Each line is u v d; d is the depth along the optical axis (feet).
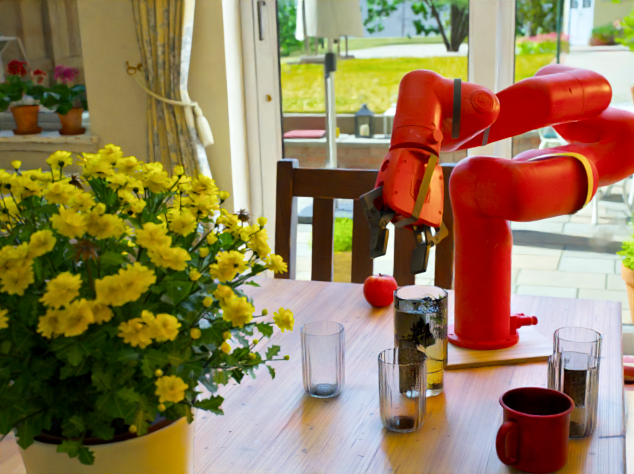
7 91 11.749
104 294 2.292
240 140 11.218
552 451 3.382
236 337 2.864
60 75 11.435
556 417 3.328
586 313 5.255
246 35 11.070
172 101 10.514
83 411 2.674
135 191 3.096
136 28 10.473
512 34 10.289
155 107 10.666
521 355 4.548
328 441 3.733
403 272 6.215
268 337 2.845
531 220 4.361
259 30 10.832
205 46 10.719
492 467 3.477
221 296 2.468
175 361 2.461
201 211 2.704
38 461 2.714
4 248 2.376
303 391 4.251
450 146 4.480
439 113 4.188
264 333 2.680
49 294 2.234
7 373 2.419
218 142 10.987
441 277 6.065
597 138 4.949
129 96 11.219
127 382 2.624
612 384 4.230
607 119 4.906
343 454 3.616
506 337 4.718
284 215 6.464
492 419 3.893
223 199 2.878
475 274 4.591
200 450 3.690
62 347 2.325
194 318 2.645
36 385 2.538
